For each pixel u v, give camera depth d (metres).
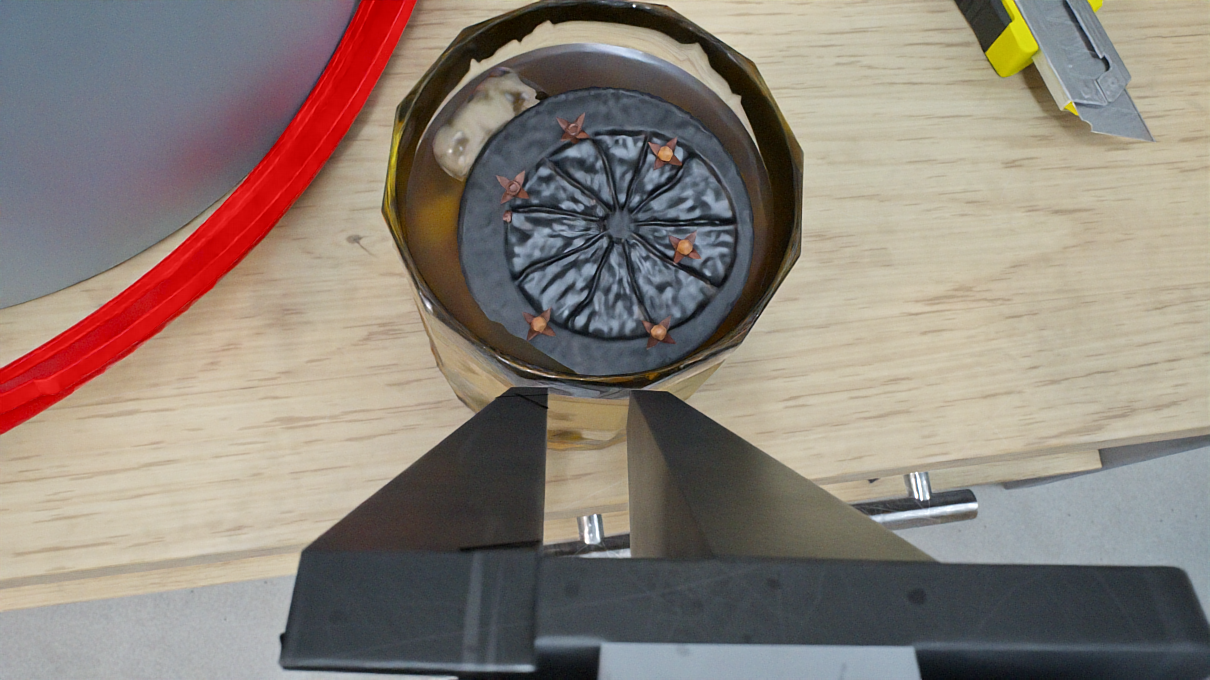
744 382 0.284
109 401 0.267
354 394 0.273
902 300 0.294
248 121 0.262
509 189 0.205
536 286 0.207
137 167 0.238
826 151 0.303
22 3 0.170
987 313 0.295
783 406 0.283
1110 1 0.326
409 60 0.299
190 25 0.211
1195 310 0.301
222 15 0.219
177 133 0.238
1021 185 0.306
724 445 0.131
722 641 0.074
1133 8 0.326
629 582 0.077
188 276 0.247
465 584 0.081
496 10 0.306
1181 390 0.294
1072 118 0.314
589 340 0.204
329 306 0.279
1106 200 0.307
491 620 0.079
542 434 0.134
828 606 0.076
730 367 0.284
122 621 1.092
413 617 0.079
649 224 0.207
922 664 0.076
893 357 0.289
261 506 0.264
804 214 0.298
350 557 0.082
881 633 0.075
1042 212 0.305
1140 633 0.076
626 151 0.209
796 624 0.075
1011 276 0.298
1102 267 0.302
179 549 0.260
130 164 0.234
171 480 0.264
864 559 0.085
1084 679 0.079
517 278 0.206
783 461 0.279
